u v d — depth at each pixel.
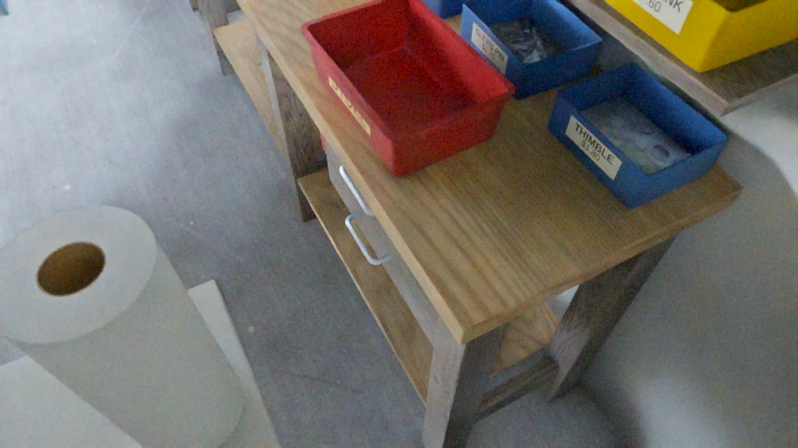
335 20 0.921
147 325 0.386
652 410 1.274
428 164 0.839
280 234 1.830
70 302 0.362
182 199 1.916
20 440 0.578
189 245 1.799
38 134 2.100
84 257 0.404
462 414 1.113
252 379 0.622
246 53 2.061
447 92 0.950
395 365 1.559
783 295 0.848
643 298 1.150
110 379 0.397
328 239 1.820
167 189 1.942
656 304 1.120
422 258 0.746
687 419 1.172
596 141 0.804
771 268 0.848
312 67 0.993
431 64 0.973
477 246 0.760
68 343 0.348
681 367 1.125
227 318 0.667
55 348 0.350
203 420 0.519
